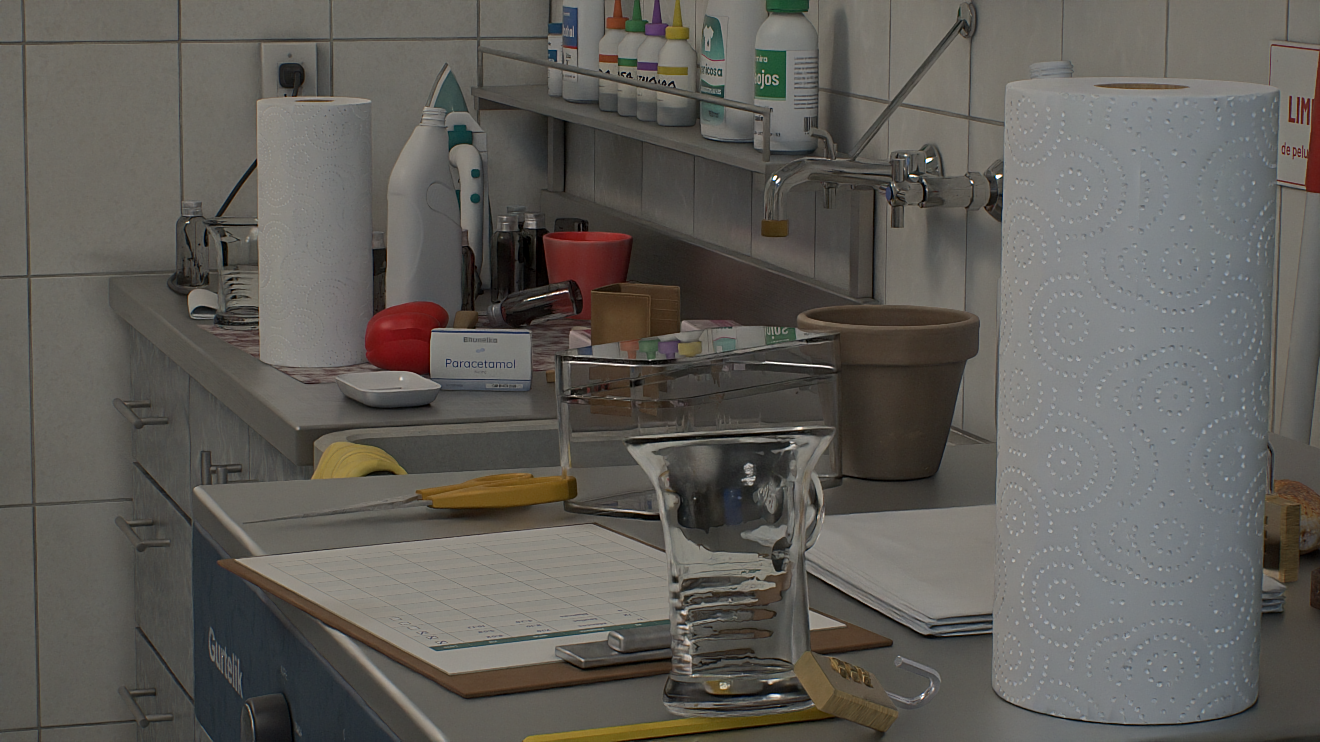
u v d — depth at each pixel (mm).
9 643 4281
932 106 3157
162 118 4242
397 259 3690
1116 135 1416
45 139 4199
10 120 4181
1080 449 1442
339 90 4310
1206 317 1429
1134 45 2741
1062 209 1433
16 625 4280
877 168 3043
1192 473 1438
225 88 4262
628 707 1477
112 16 4203
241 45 4260
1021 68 2958
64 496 4276
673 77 3679
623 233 4043
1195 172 1417
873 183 3047
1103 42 2796
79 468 4276
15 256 4209
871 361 1983
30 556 4273
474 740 1420
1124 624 1447
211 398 3691
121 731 4346
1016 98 1453
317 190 3452
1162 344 1426
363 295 3501
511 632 1601
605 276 3834
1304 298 2402
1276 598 1669
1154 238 1419
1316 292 2399
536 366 3500
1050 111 1432
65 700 4316
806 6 3341
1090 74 2823
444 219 3711
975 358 3084
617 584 1708
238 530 1862
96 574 4304
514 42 4374
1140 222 1419
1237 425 1447
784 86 3333
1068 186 1429
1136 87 1490
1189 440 1435
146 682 4222
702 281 3763
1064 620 1457
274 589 1696
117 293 4156
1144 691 1450
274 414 3224
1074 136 1425
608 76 3755
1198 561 1446
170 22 4227
